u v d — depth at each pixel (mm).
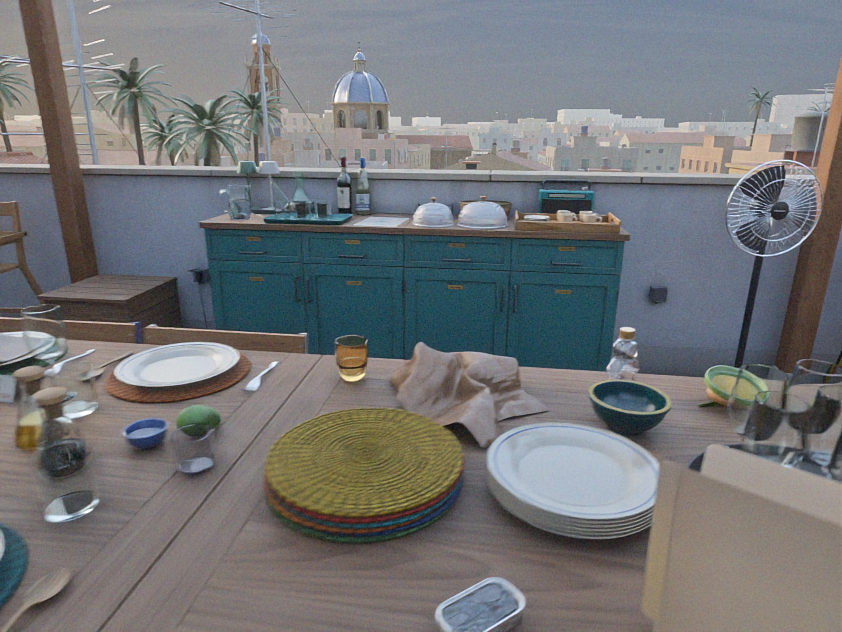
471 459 1002
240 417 1145
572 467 913
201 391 1241
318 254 2755
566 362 2743
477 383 1167
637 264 3020
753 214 2560
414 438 971
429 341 2811
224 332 1544
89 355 1457
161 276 3304
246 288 2864
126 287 3066
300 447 943
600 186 2927
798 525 493
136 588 715
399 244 2675
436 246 2661
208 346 1447
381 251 2706
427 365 1210
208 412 1064
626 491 852
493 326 2740
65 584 708
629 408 1146
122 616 673
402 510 793
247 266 2818
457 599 677
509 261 2625
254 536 808
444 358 1256
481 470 969
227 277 2861
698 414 1168
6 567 740
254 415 1153
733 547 541
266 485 883
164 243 3372
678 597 602
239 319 2923
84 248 3256
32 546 786
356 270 2744
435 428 1005
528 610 685
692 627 603
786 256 2902
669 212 2918
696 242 2944
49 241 3476
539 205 2874
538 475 891
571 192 2826
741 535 531
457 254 2658
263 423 1122
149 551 778
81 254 3243
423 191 3063
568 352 2727
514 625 661
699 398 1239
